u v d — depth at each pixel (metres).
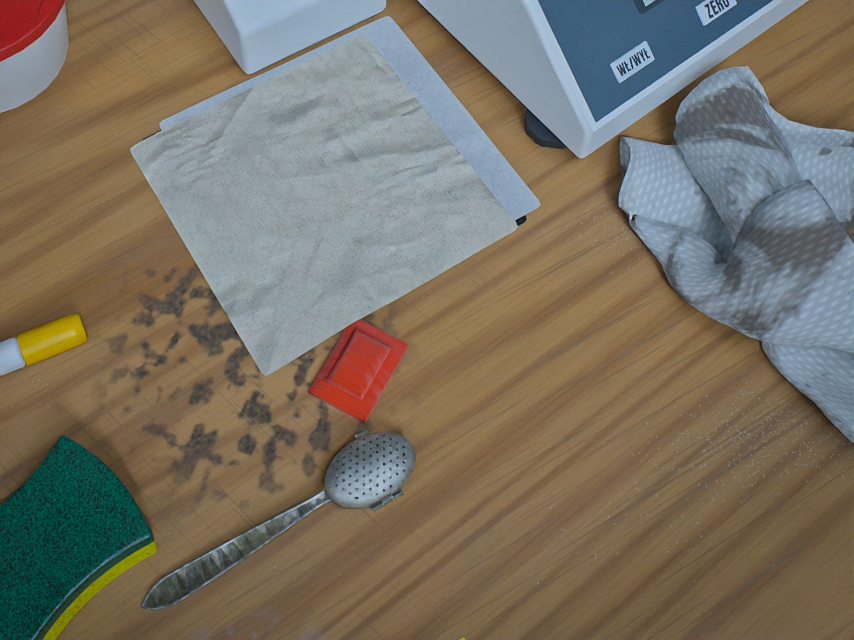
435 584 0.571
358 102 0.748
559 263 0.681
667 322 0.659
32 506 0.565
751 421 0.624
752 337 0.629
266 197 0.703
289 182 0.710
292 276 0.670
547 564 0.577
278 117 0.740
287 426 0.619
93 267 0.676
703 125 0.699
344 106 0.746
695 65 0.728
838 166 0.719
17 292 0.665
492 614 0.563
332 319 0.652
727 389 0.635
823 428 0.622
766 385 0.637
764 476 0.606
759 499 0.598
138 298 0.664
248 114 0.741
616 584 0.572
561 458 0.610
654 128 0.742
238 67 0.768
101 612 0.561
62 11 0.738
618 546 0.583
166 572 0.573
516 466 0.607
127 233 0.690
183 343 0.647
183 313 0.659
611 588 0.571
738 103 0.697
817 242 0.619
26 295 0.664
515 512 0.593
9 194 0.706
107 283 0.670
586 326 0.657
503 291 0.670
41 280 0.670
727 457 0.612
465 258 0.679
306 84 0.756
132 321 0.655
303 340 0.645
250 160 0.719
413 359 0.643
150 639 0.554
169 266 0.677
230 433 0.616
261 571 0.574
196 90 0.756
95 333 0.650
